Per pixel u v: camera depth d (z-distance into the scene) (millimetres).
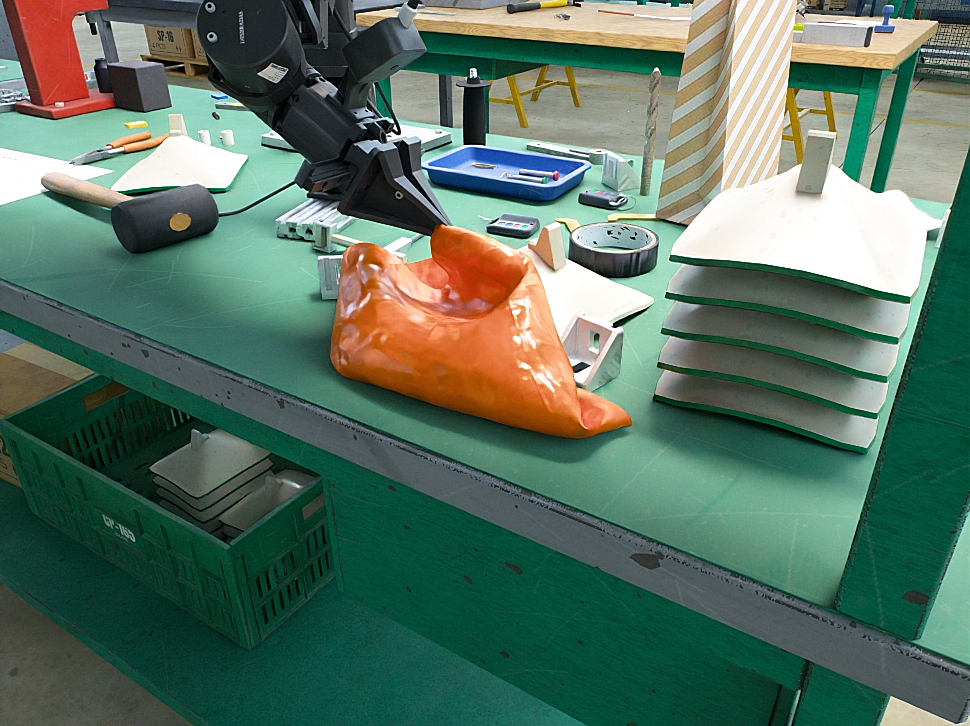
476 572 699
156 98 1420
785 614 410
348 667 1184
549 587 653
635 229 812
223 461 1389
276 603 1230
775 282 505
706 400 550
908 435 335
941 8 6068
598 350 606
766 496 475
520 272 581
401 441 530
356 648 1215
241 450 1418
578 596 638
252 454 1424
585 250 760
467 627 743
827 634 400
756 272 513
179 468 1378
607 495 476
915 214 576
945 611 396
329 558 1317
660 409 559
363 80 567
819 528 450
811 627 404
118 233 817
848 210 495
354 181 574
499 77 2741
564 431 508
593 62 2449
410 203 598
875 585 375
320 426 569
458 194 990
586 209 938
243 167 1088
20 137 1258
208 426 1719
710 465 502
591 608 635
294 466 1593
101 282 758
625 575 462
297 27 590
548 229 658
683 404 553
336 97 586
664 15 2719
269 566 1180
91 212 937
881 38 2196
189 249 832
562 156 1138
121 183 1002
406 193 585
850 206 498
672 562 438
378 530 756
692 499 473
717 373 530
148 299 723
